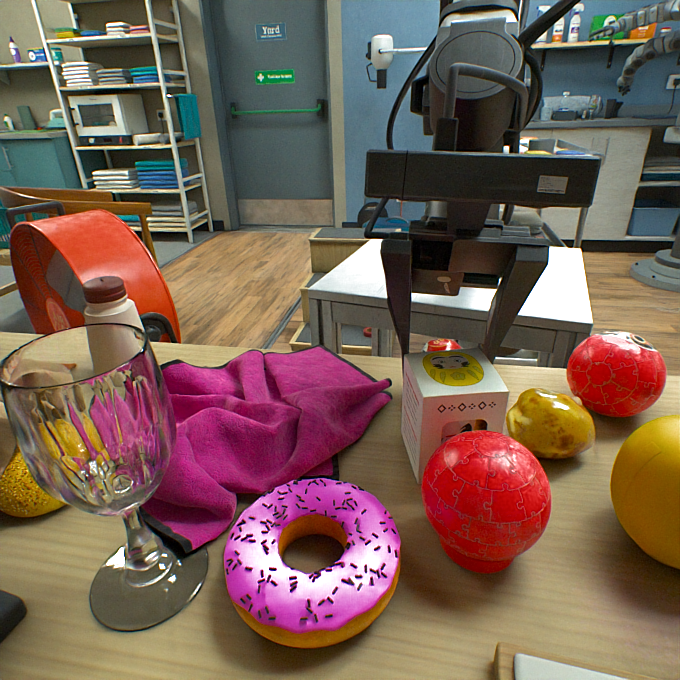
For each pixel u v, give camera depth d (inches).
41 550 12.14
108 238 55.02
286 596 9.36
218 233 167.51
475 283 15.15
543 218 130.69
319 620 9.10
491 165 9.86
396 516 12.76
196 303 108.66
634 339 15.24
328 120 152.60
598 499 13.07
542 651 8.98
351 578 9.65
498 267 13.21
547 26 12.76
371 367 19.94
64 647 9.92
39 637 10.13
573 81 130.08
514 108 13.09
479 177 9.98
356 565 9.91
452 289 15.22
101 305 17.74
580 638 9.75
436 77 11.58
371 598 9.49
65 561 11.82
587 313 24.51
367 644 9.78
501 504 9.75
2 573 11.57
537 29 12.80
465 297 27.01
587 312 24.63
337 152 150.61
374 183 10.45
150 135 147.49
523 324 24.85
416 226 12.60
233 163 164.98
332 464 14.50
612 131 118.12
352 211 158.46
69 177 150.11
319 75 147.05
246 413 15.10
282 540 11.14
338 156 151.11
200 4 138.75
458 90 11.34
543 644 9.67
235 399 15.72
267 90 151.92
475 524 9.88
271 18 142.38
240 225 174.72
